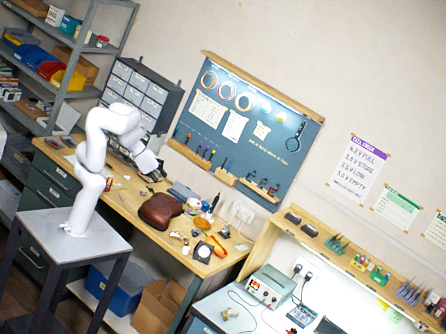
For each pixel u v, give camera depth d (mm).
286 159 3113
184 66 3389
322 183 3045
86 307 3561
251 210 3240
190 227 3106
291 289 3008
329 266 3074
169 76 3449
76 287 3407
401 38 2751
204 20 3289
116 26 3608
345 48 2900
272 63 3110
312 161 3059
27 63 3500
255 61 3159
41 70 3429
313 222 3057
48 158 3235
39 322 2500
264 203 3207
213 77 3254
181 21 3366
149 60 3509
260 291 2958
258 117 3168
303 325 2885
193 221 3140
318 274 3075
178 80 3420
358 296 3008
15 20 3878
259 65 3150
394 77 2792
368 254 2923
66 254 2442
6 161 3697
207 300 2780
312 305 3147
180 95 3379
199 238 3040
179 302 3387
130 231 3729
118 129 2377
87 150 2425
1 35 3848
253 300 2953
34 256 3391
